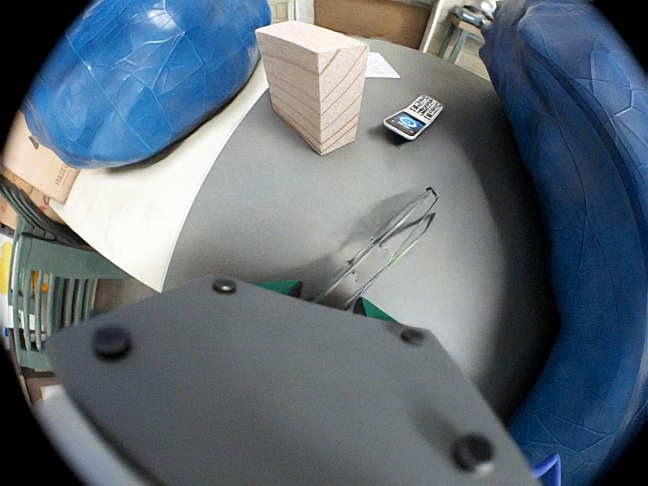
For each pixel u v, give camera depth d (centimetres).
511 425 8.3
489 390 11.3
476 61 82.1
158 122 13.5
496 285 13.7
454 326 12.8
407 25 75.1
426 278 13.6
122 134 11.0
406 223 14.6
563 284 9.1
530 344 12.4
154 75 9.3
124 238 15.9
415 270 13.7
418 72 21.3
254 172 15.2
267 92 18.2
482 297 13.4
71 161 8.0
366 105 18.0
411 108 17.4
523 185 16.9
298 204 14.6
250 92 22.3
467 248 14.4
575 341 6.0
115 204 17.0
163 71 9.8
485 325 12.8
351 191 15.1
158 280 15.1
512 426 8.1
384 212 14.7
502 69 12.3
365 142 16.5
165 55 8.5
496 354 12.2
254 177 15.0
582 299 6.7
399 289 13.3
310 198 14.7
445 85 20.9
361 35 87.3
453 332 12.7
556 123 6.6
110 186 17.7
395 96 18.8
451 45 79.0
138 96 9.5
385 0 60.5
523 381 11.4
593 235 5.9
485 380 11.6
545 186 9.2
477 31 45.3
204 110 17.5
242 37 15.2
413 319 12.8
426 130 17.5
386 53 22.6
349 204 14.8
